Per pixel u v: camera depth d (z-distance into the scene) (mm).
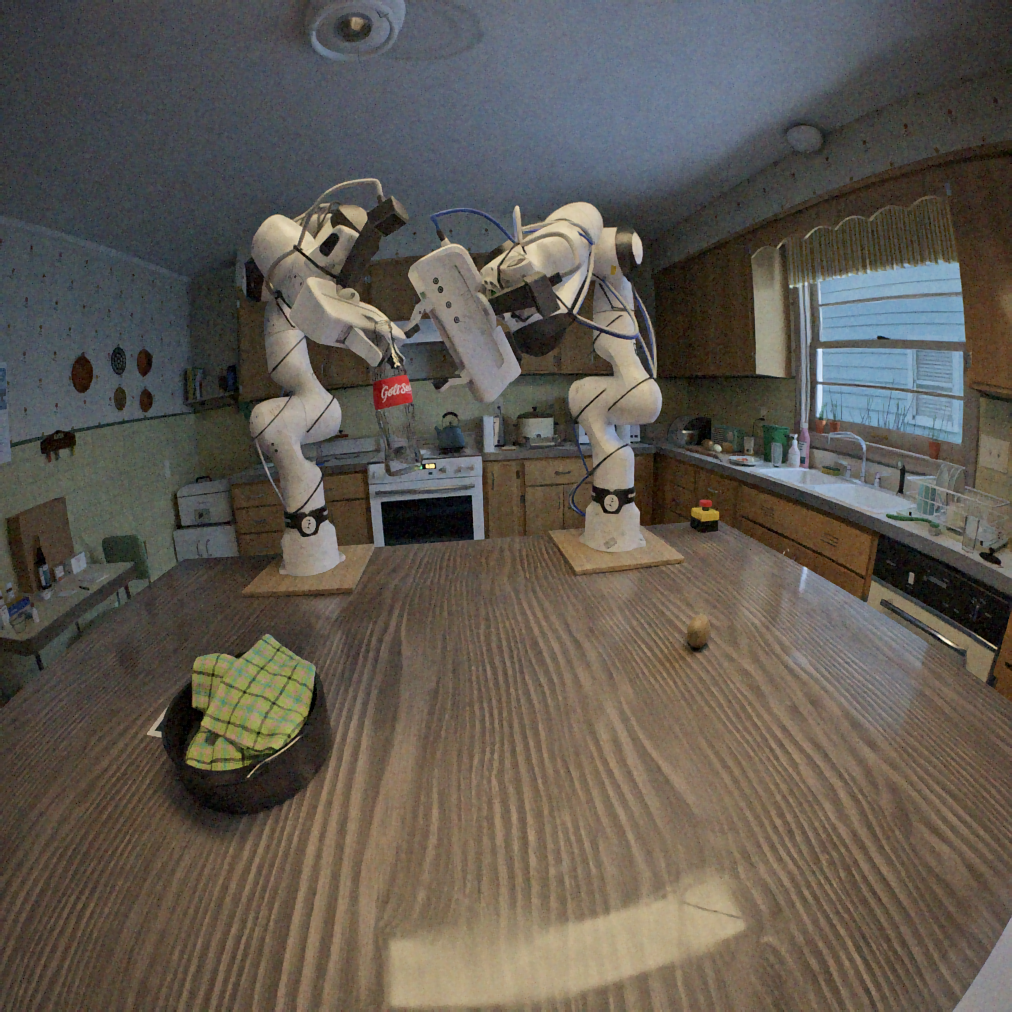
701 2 683
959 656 693
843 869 240
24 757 289
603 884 307
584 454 2801
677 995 196
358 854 341
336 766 452
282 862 316
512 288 500
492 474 2743
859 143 942
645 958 233
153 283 2180
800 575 868
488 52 1074
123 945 163
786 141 1300
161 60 603
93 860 225
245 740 399
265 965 212
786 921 221
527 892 308
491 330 560
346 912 279
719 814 354
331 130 1431
